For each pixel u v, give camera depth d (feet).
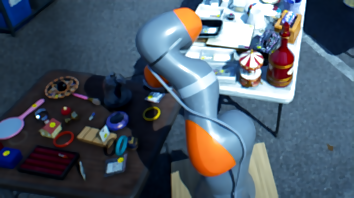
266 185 4.692
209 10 7.995
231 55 6.873
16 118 5.177
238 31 7.293
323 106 9.135
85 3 11.597
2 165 4.568
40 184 4.480
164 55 3.545
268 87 6.305
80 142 5.016
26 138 4.972
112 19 11.073
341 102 9.320
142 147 5.063
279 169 7.544
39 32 10.198
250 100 9.018
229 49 6.802
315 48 11.051
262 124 8.451
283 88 6.327
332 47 11.191
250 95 6.182
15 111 5.308
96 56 9.671
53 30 10.337
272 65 6.099
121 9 11.554
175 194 4.458
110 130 5.229
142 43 3.505
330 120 8.786
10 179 4.488
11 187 4.456
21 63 9.153
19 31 10.135
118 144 4.439
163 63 3.549
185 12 3.791
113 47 10.040
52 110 5.397
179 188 4.526
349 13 12.950
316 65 10.404
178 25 3.655
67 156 4.751
